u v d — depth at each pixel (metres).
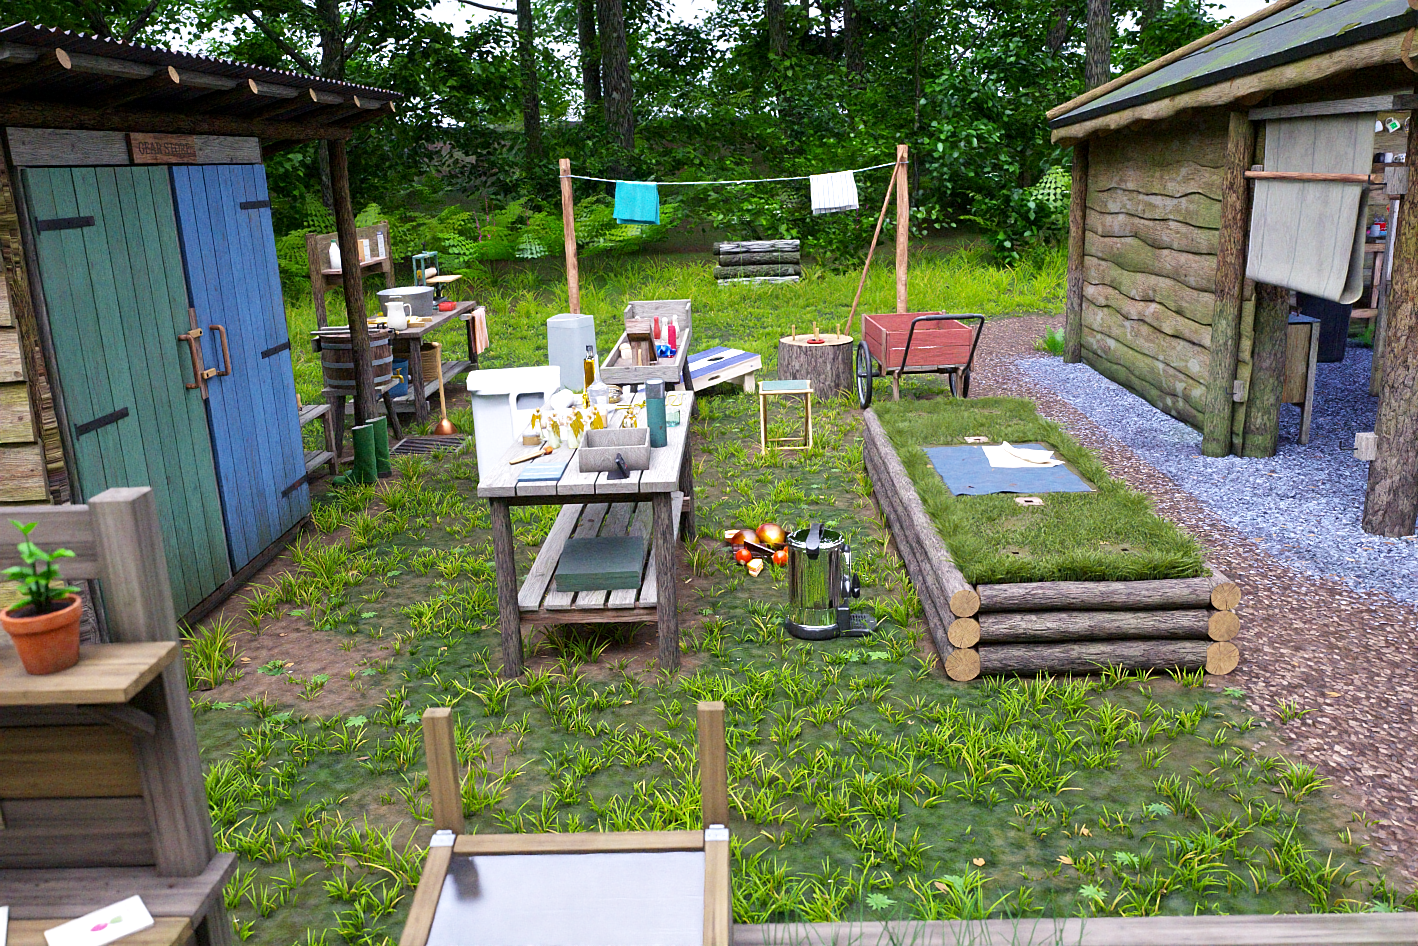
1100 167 9.092
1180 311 7.485
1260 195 6.140
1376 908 2.769
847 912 2.839
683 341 7.393
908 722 3.763
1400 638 4.244
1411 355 5.102
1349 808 3.187
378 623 4.777
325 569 5.436
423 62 17.364
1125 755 3.513
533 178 20.986
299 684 4.238
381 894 2.984
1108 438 7.272
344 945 2.795
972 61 17.348
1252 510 5.778
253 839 3.222
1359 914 1.840
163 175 4.563
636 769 3.548
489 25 18.933
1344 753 3.470
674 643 4.179
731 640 4.466
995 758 3.524
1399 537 5.298
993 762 3.502
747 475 6.771
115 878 1.634
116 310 4.191
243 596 4.931
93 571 1.543
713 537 5.661
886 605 4.750
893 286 14.940
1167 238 7.686
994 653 4.019
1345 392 8.308
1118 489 4.877
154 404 4.442
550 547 4.832
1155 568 4.005
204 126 5.005
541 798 3.408
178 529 4.595
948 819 3.215
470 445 7.685
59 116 3.948
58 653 1.441
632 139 22.846
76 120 4.050
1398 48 4.660
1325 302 9.263
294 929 2.861
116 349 4.183
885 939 1.828
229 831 3.246
